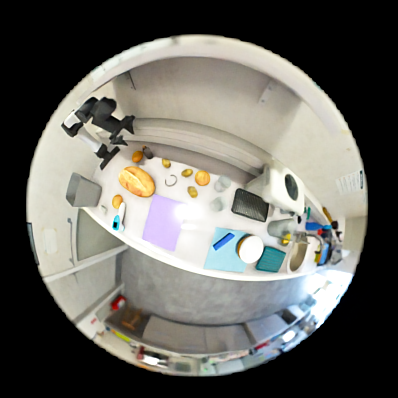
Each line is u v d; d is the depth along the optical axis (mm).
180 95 181
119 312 749
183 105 224
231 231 447
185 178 466
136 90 136
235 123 247
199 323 1099
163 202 438
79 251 360
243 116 205
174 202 440
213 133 294
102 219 416
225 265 427
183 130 290
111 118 146
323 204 291
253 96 120
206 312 1161
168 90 159
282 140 208
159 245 415
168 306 1148
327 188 189
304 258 449
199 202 456
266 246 440
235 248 439
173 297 1187
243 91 118
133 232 423
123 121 184
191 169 453
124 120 183
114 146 472
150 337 434
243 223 455
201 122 292
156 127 290
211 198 461
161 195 451
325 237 332
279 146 239
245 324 994
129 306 979
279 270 432
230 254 435
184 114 267
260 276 425
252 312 1161
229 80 97
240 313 1162
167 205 437
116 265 1035
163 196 451
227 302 1209
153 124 291
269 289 1255
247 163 350
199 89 150
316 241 475
